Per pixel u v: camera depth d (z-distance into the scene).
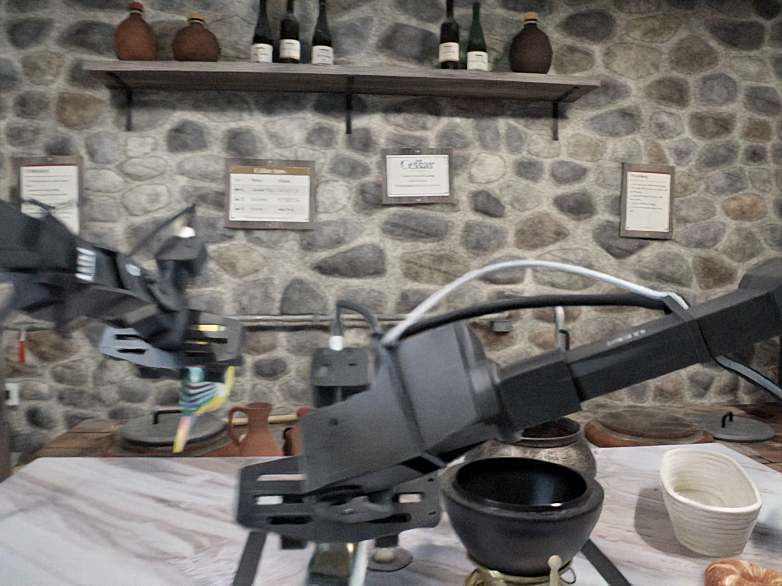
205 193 2.229
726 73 2.429
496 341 2.371
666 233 2.405
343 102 2.260
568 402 0.274
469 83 2.116
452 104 2.314
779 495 0.992
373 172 2.299
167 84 2.118
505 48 2.330
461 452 0.319
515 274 2.360
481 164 2.332
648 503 0.975
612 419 2.077
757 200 2.456
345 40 2.251
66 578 0.724
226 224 2.225
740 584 0.654
